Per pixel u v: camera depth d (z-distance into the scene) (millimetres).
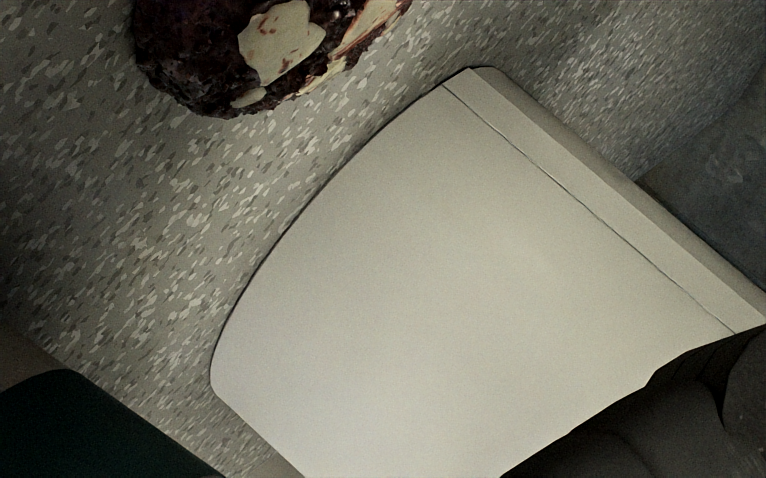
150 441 355
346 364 513
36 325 430
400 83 508
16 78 347
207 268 490
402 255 509
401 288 508
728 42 783
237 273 511
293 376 523
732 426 157
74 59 359
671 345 502
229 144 445
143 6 362
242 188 471
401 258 509
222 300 516
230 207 473
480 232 510
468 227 510
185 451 362
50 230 402
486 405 500
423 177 515
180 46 364
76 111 374
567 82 635
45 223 397
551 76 615
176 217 451
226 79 375
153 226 444
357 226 512
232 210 476
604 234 517
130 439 353
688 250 528
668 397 158
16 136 362
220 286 507
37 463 341
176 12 358
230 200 470
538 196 518
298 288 516
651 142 799
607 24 625
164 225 448
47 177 384
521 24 554
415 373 506
